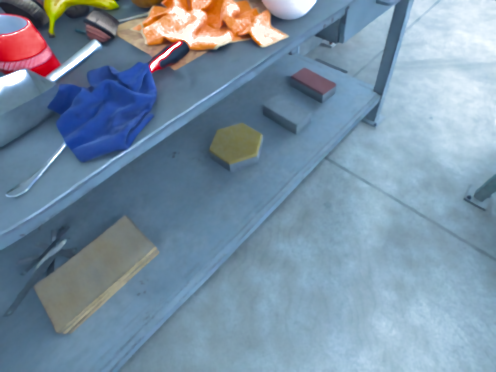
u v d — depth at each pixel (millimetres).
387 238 1153
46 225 1039
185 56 577
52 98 462
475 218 1187
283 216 1232
